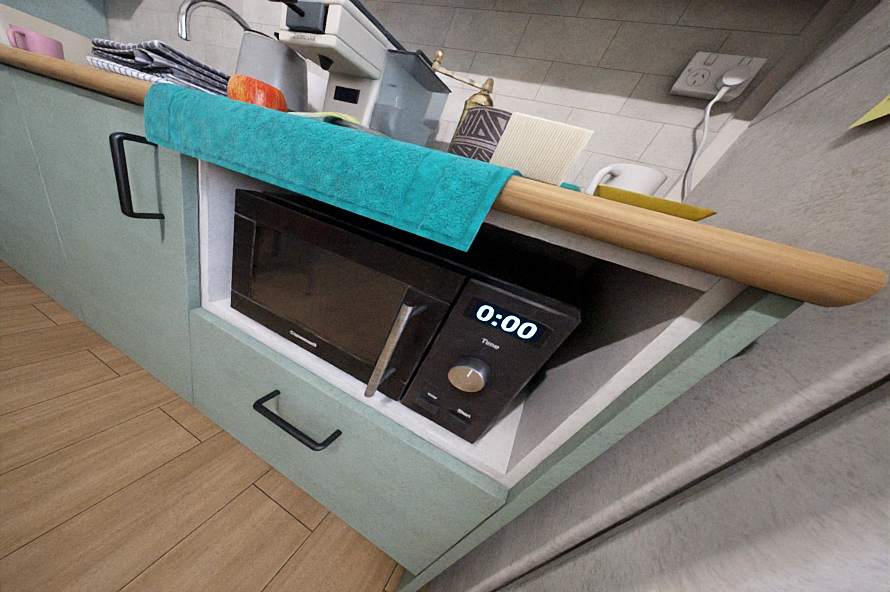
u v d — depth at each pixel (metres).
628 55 0.554
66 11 1.067
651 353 0.206
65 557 0.417
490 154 0.341
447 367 0.295
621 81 0.570
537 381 0.444
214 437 0.635
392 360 0.325
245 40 0.545
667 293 0.230
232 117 0.240
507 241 0.767
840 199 0.207
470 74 0.676
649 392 0.197
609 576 0.182
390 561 0.516
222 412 0.519
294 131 0.219
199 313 0.440
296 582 0.458
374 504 0.401
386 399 0.361
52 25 0.965
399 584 0.484
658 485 0.195
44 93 0.410
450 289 0.263
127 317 0.562
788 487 0.129
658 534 0.171
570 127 0.190
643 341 0.215
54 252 0.616
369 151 0.198
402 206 0.198
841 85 0.302
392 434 0.332
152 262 0.442
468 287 0.255
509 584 0.294
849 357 0.140
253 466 0.602
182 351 0.505
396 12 0.698
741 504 0.141
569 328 0.229
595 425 0.231
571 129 0.190
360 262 0.298
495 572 0.311
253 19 0.868
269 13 0.840
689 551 0.149
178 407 0.677
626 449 0.245
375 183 0.201
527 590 0.245
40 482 0.486
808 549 0.114
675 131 0.561
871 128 0.223
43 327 0.784
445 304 0.271
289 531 0.517
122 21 1.109
